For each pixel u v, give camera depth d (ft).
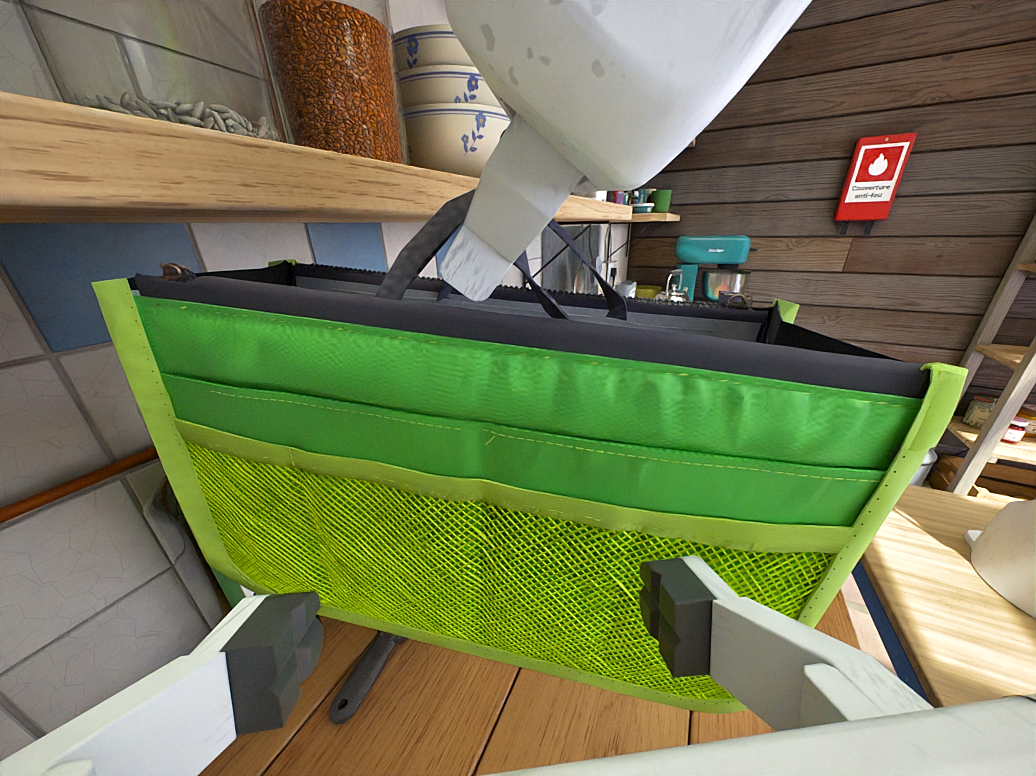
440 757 0.959
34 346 0.813
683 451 0.371
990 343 4.710
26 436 0.823
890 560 1.566
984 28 3.938
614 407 0.366
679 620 0.245
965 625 1.311
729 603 0.240
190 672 0.198
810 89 4.696
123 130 0.370
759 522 0.386
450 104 1.143
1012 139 4.123
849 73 4.495
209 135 0.432
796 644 0.205
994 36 3.929
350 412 0.437
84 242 0.854
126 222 0.862
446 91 1.135
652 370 0.352
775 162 5.116
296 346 0.413
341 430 0.452
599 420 0.372
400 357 0.394
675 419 0.354
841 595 1.351
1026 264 4.246
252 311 0.414
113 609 1.007
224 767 0.949
